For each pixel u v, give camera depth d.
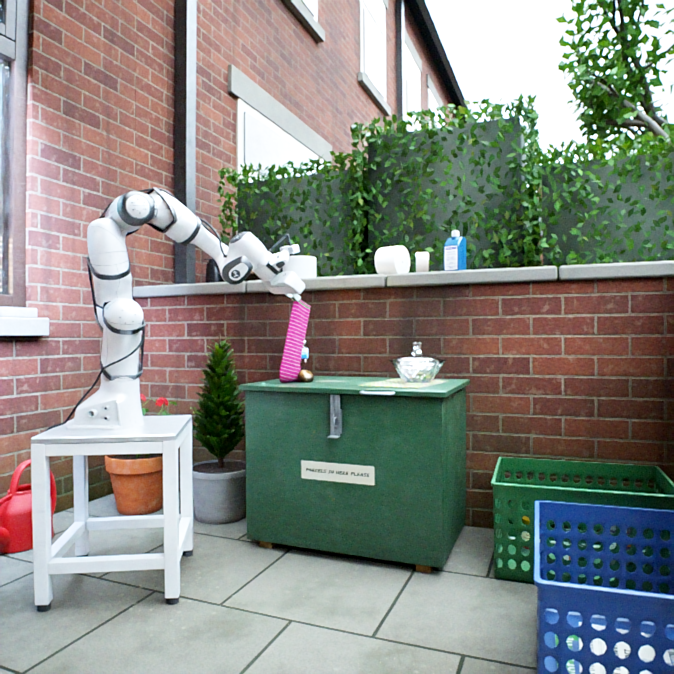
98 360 2.544
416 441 1.720
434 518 1.699
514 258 2.434
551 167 2.320
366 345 2.308
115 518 1.847
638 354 1.928
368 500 1.779
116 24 2.640
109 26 2.598
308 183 2.726
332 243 2.748
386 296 2.275
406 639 1.342
